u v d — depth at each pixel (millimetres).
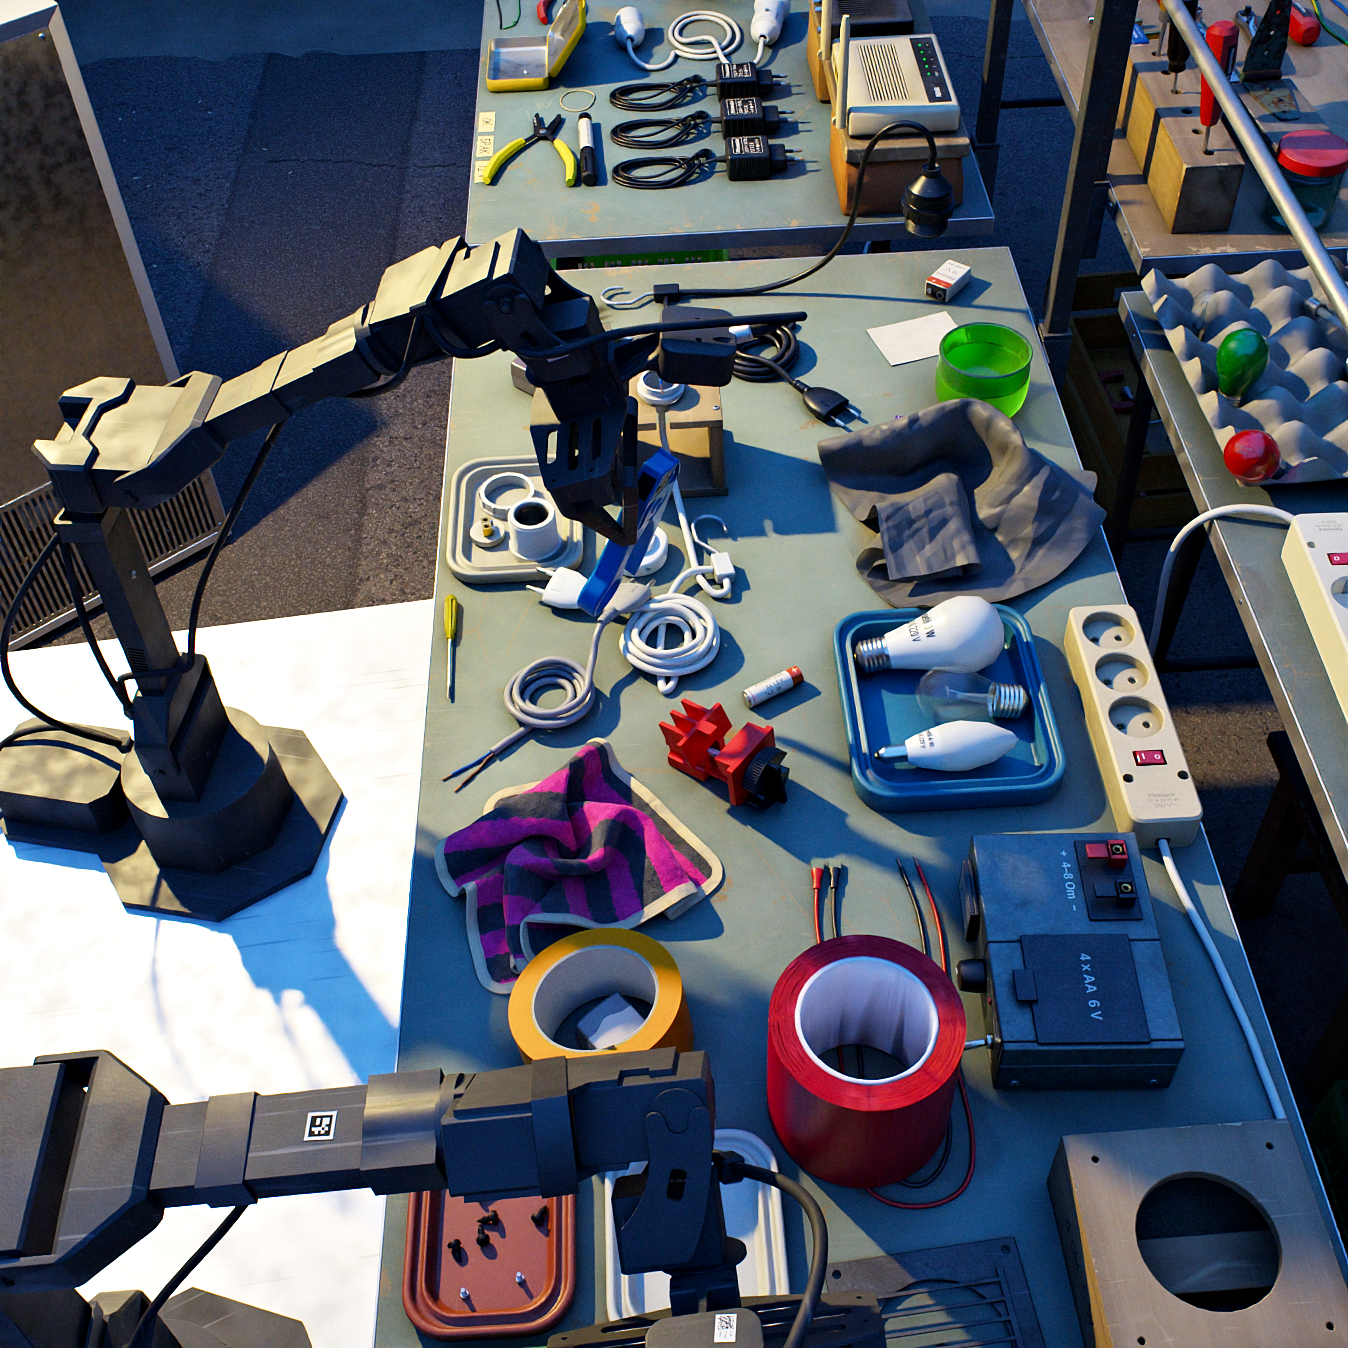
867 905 1087
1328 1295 839
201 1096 1209
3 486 2128
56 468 1028
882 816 1137
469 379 1499
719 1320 626
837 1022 988
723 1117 984
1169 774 1114
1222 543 1321
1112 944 992
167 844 1315
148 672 1216
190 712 1287
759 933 1074
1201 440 1407
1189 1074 994
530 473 1398
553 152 1795
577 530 1334
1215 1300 886
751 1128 979
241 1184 690
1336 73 1864
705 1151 675
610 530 1057
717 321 962
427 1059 1017
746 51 1944
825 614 1276
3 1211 688
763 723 1200
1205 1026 1017
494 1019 1036
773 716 1204
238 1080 1217
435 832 1140
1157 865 1102
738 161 1723
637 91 1884
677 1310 664
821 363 1499
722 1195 948
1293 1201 874
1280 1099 981
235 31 3622
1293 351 1459
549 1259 924
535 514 1326
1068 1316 896
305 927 1309
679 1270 688
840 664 1209
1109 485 2373
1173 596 1749
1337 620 1199
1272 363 1423
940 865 1107
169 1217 1145
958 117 1621
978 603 1196
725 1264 687
